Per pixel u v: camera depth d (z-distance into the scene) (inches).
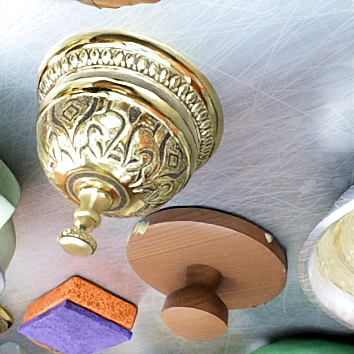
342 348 14.33
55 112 8.12
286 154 9.70
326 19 7.34
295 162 9.82
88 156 7.88
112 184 8.15
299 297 14.02
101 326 15.61
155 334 18.52
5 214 10.13
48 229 14.03
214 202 11.40
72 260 15.22
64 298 15.49
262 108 8.92
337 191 10.22
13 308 19.57
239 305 13.81
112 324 15.82
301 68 8.09
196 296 11.51
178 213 11.57
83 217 7.91
